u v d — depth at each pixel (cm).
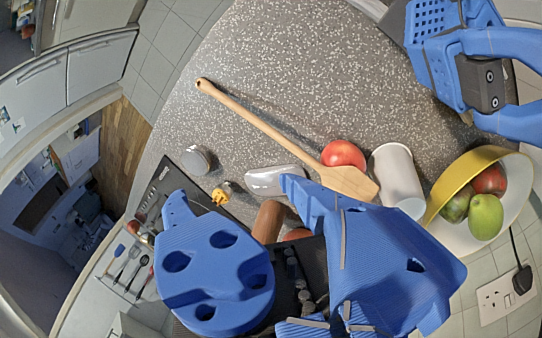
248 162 32.7
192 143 33.4
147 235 76.9
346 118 23.4
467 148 18.8
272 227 32.2
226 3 80.8
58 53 42.0
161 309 91.8
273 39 19.4
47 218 176.4
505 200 14.8
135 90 135.3
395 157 21.3
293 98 23.8
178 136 33.3
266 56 21.0
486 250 18.5
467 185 17.5
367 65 18.4
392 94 19.4
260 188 32.5
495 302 9.6
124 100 145.7
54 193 228.1
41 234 161.5
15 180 65.7
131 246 99.6
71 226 311.1
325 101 22.8
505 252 13.7
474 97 5.8
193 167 34.1
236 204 41.2
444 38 6.1
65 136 134.9
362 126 23.4
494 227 11.3
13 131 32.0
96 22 55.3
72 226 318.2
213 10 84.6
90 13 45.1
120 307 71.9
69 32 41.2
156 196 49.8
